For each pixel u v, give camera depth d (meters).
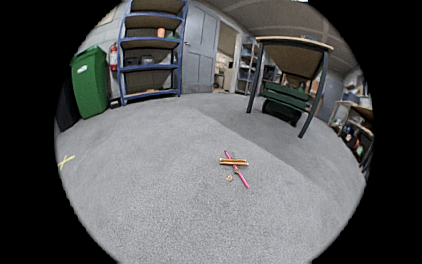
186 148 0.352
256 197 0.202
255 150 0.381
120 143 0.307
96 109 0.539
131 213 0.117
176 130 0.461
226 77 2.853
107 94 0.732
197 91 1.821
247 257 0.074
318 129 0.884
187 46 1.145
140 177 0.209
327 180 0.202
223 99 1.427
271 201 0.187
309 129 0.779
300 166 0.296
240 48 2.026
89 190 0.089
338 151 0.407
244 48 2.107
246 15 1.076
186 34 0.991
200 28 1.067
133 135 0.375
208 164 0.296
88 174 0.124
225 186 0.231
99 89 0.500
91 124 0.396
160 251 0.070
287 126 0.719
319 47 0.193
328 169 0.255
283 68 0.999
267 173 0.274
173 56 1.243
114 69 0.640
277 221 0.136
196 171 0.266
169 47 1.066
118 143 0.304
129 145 0.311
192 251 0.087
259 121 0.714
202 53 1.424
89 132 0.307
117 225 0.074
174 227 0.125
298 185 0.219
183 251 0.084
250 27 1.572
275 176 0.261
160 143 0.357
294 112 0.714
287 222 0.126
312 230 0.074
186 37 1.028
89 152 0.196
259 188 0.226
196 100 1.165
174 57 1.237
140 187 0.183
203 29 1.107
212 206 0.181
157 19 0.534
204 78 1.801
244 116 0.774
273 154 0.364
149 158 0.278
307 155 0.363
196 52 1.328
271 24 1.123
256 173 0.274
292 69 0.875
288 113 0.768
